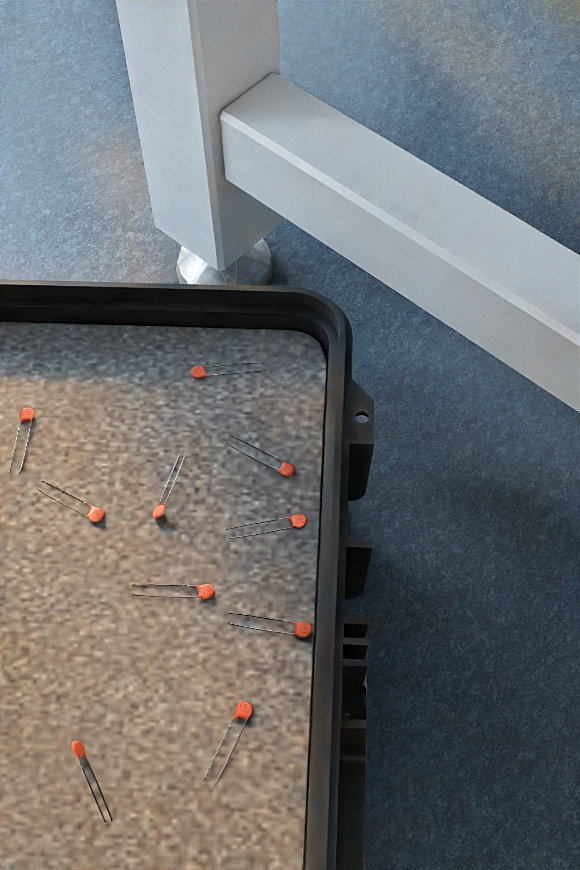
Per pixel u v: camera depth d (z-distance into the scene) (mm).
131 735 465
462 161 810
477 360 718
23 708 473
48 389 557
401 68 863
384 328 733
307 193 590
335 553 482
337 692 456
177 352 567
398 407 701
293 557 506
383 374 714
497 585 637
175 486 527
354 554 495
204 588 497
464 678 609
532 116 833
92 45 886
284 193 605
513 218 554
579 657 613
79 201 798
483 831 566
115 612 494
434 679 609
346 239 593
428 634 623
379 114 837
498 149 816
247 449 537
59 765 460
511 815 570
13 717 471
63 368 564
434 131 827
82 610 495
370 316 739
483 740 591
